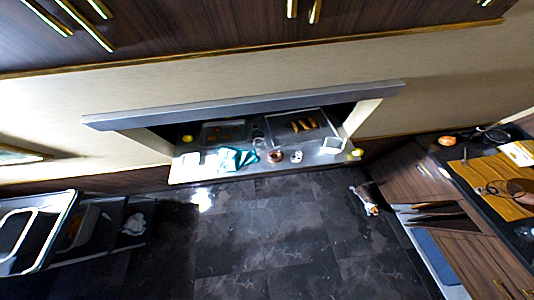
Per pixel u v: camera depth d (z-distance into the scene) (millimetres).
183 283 1378
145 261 1481
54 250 861
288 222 1602
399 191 1382
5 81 408
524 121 985
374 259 1403
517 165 942
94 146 757
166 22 320
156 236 1593
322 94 559
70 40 328
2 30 300
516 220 794
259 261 1437
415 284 1299
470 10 373
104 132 663
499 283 814
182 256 1488
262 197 1754
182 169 967
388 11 353
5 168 852
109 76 431
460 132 1035
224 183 1855
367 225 1552
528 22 437
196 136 1107
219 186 1850
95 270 1462
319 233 1535
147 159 975
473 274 946
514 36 474
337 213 1625
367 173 1846
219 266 1431
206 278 1389
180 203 1764
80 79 428
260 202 1726
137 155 906
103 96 491
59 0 262
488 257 856
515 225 782
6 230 844
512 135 1037
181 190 1847
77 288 1396
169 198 1801
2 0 263
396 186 1404
